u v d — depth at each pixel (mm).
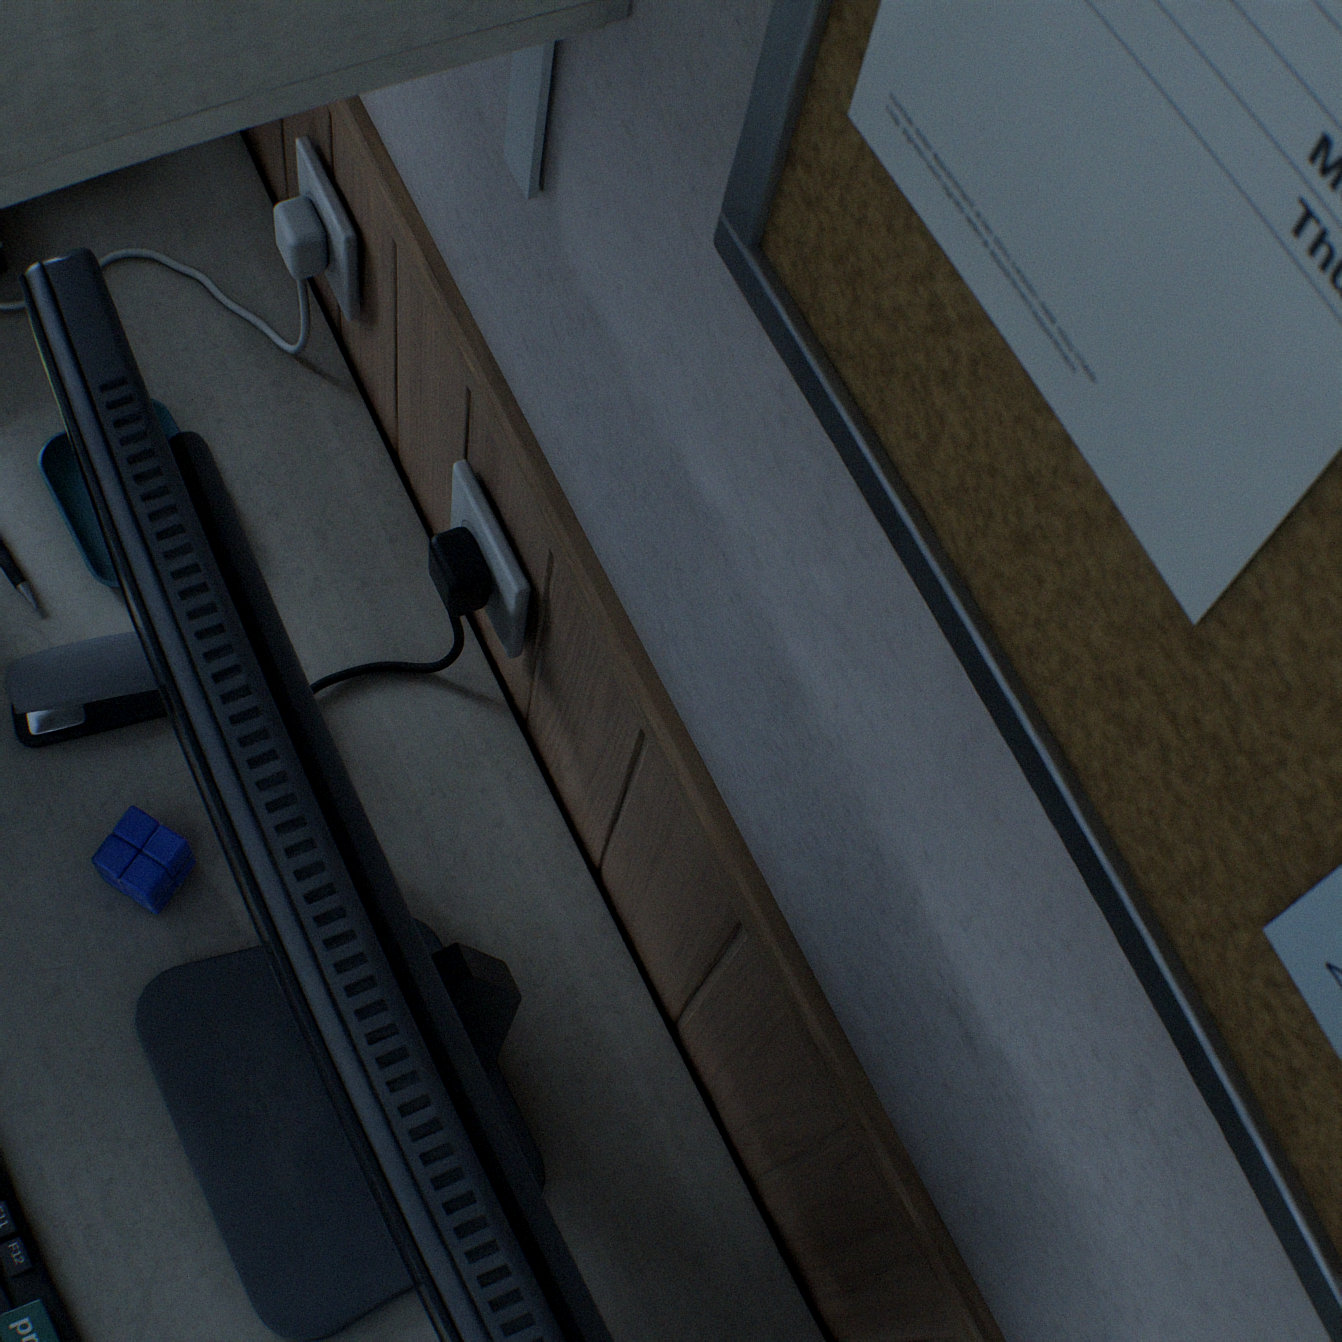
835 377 456
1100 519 365
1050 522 385
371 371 1057
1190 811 373
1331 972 339
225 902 942
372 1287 857
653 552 702
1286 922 349
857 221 414
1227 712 346
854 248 421
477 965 715
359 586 1032
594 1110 923
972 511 417
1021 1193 586
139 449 571
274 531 1039
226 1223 860
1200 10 271
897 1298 748
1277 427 297
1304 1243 378
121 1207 865
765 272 467
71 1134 877
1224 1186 445
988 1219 627
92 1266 849
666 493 660
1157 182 301
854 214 414
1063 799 417
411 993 559
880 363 432
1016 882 501
